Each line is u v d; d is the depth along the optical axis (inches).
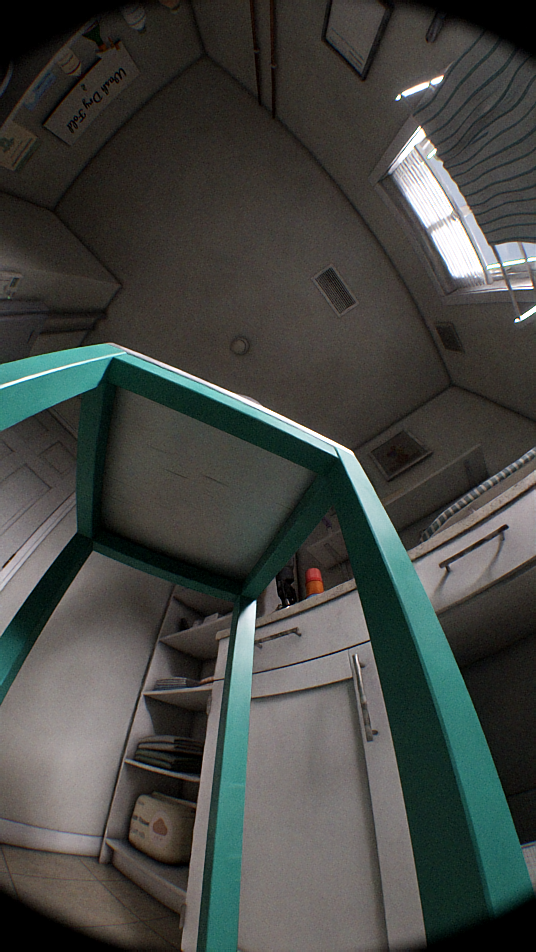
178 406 11.29
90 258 47.68
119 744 31.48
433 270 40.97
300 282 56.88
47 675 30.32
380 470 65.28
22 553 38.22
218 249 52.31
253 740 16.73
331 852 7.41
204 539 17.57
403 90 8.16
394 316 60.16
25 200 32.25
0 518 37.51
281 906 5.19
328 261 53.72
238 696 12.60
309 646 21.04
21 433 49.38
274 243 51.66
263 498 15.62
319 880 6.12
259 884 6.75
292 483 15.03
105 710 34.14
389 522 9.12
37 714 24.97
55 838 13.17
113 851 15.61
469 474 41.54
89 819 18.55
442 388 69.87
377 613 6.24
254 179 42.57
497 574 14.63
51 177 32.08
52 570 12.94
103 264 51.99
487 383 50.57
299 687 18.43
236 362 68.23
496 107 5.02
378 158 27.28
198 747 30.49
